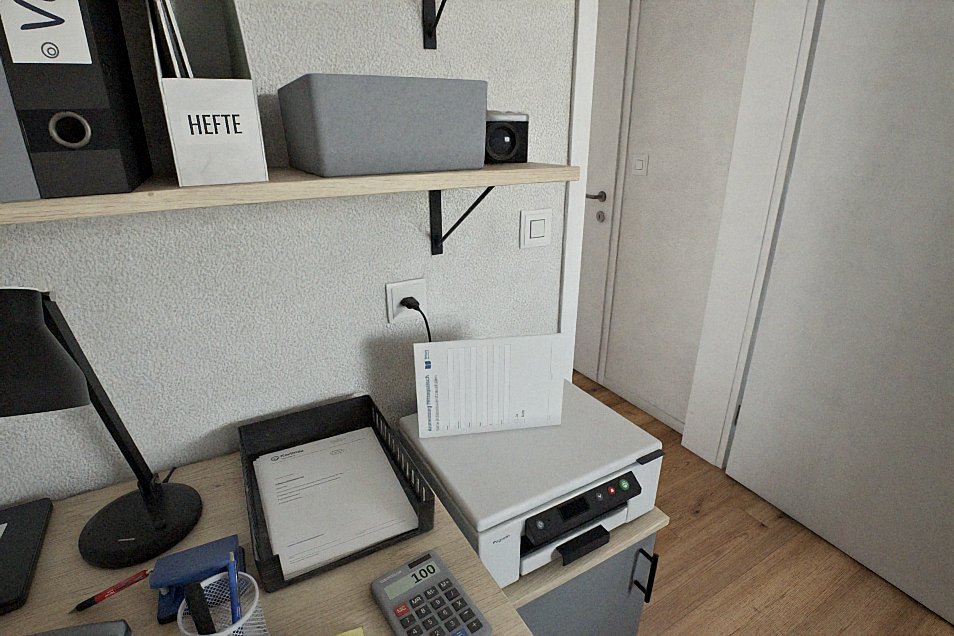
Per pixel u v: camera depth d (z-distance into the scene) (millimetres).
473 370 927
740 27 1636
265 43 746
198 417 876
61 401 486
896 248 1284
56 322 565
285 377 936
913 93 1188
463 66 916
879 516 1429
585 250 2522
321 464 867
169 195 500
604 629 1046
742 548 1580
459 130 661
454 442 950
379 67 842
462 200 1005
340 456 889
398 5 824
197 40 680
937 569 1308
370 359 1016
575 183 1123
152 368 812
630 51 2050
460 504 800
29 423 745
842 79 1326
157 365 815
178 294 797
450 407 948
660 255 2133
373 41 823
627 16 2010
